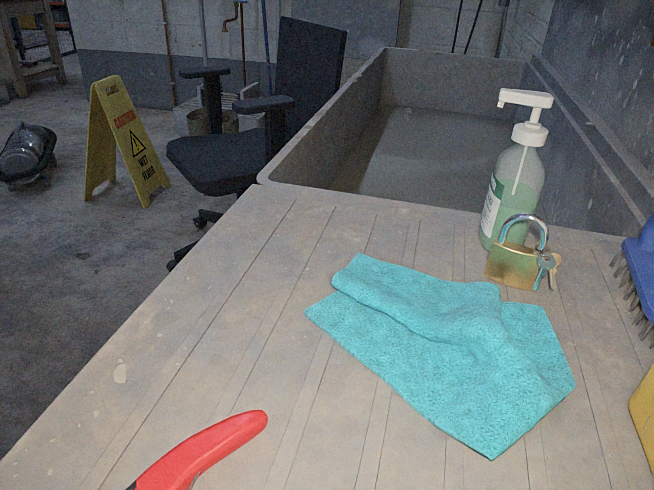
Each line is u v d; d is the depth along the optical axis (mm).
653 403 278
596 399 317
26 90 3881
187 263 440
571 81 1079
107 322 1562
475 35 2797
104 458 265
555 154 987
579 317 393
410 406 310
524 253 405
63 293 1681
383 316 380
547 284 435
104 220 2146
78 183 2472
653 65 655
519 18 2133
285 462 270
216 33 3211
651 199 555
